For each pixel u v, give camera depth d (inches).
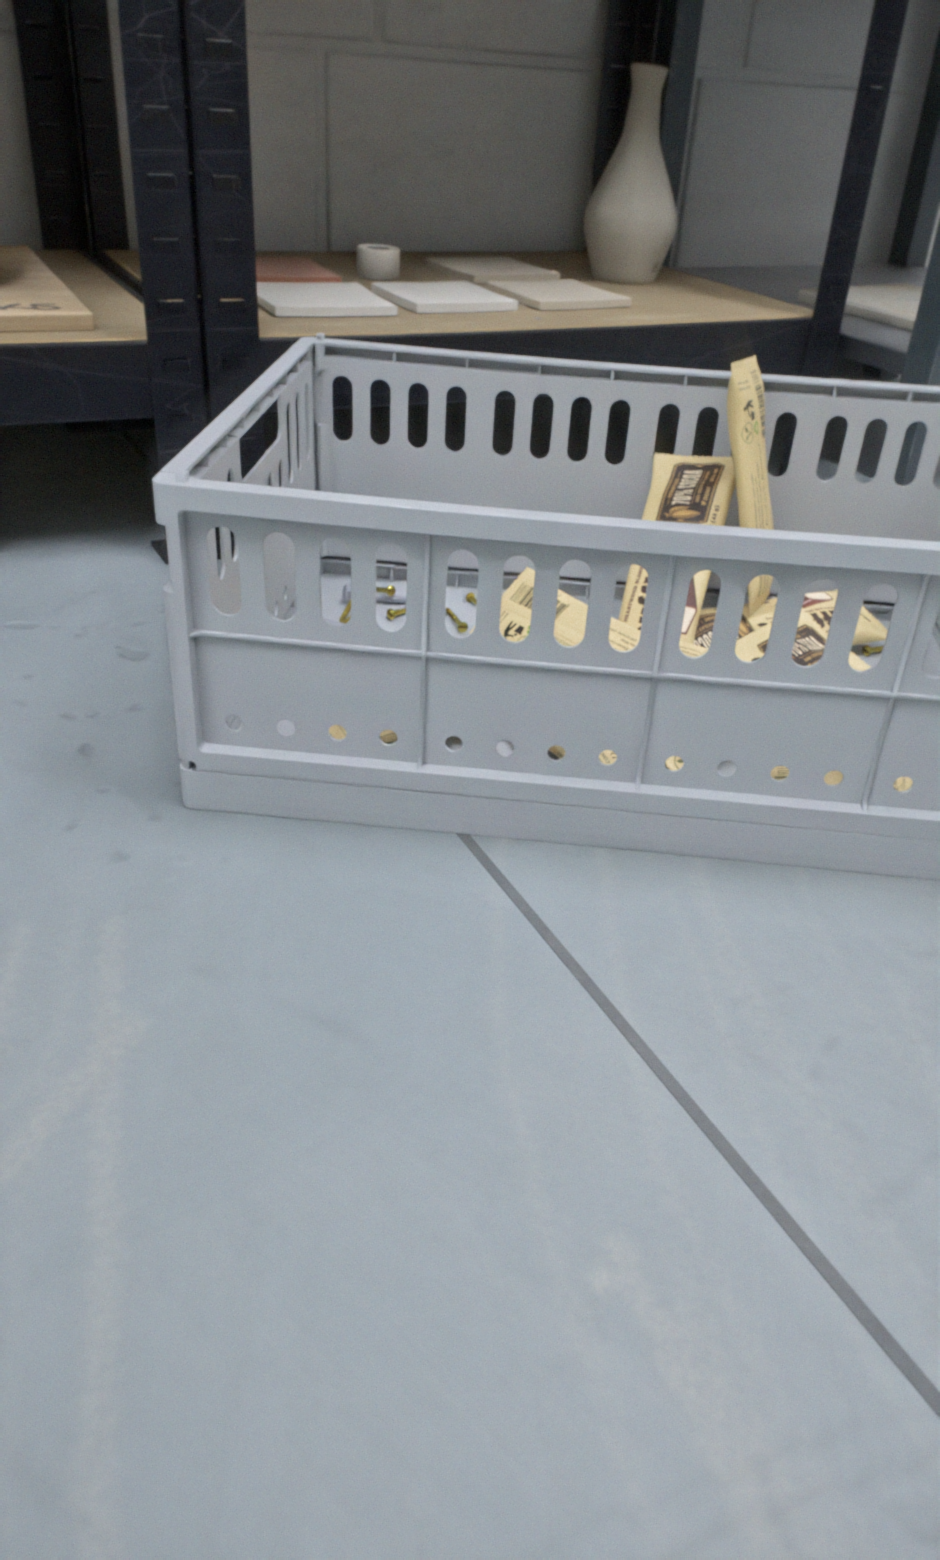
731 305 43.89
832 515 33.14
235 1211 16.18
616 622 29.42
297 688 23.24
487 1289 15.41
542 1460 13.62
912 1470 13.81
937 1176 17.52
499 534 20.94
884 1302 15.66
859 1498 13.50
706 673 22.43
